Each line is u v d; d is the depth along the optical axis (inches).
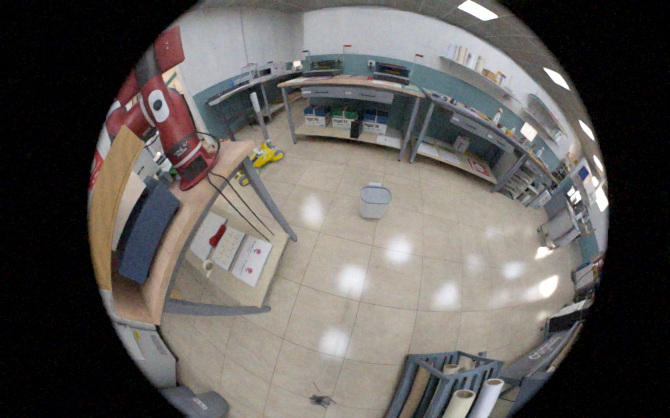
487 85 35.21
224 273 31.13
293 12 50.02
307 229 47.89
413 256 43.77
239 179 53.84
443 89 49.90
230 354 22.60
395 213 52.42
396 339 30.24
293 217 50.15
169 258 7.39
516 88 24.68
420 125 72.90
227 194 55.35
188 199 11.26
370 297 37.11
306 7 44.38
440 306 34.63
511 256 41.59
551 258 36.12
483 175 59.99
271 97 112.43
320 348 28.71
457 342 27.13
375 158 69.61
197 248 32.77
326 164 65.79
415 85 54.06
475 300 34.09
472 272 39.76
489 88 35.85
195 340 20.82
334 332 31.51
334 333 31.35
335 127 71.76
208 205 13.49
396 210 53.15
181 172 10.37
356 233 47.75
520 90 23.64
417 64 43.85
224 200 53.45
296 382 21.71
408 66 46.37
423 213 52.88
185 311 8.73
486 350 22.38
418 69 45.99
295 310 34.13
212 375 14.94
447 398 7.87
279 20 50.70
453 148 71.28
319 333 31.11
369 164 66.75
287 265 41.05
